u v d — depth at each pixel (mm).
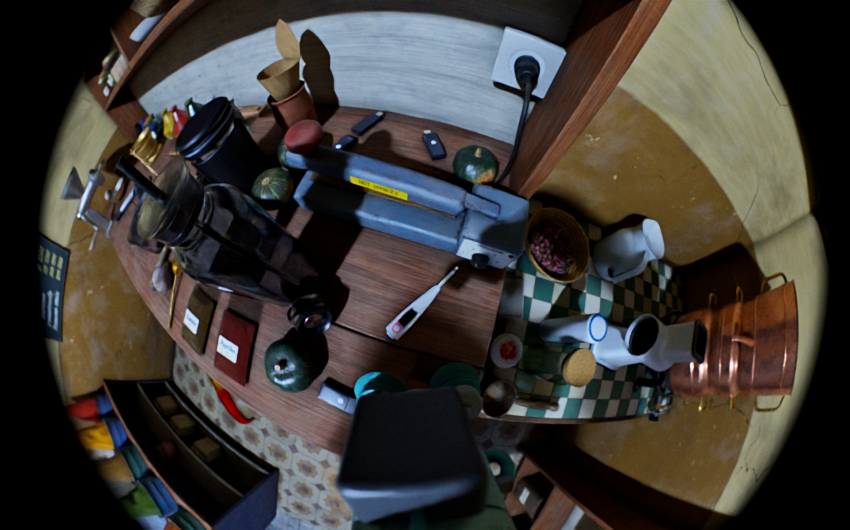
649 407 380
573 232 467
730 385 123
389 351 275
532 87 242
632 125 244
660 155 255
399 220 277
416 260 313
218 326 253
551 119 211
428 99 350
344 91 359
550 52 182
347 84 341
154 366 606
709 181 211
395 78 317
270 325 267
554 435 924
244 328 247
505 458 66
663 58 113
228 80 303
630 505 253
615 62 92
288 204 323
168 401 576
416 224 277
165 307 239
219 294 268
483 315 298
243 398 226
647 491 242
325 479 777
